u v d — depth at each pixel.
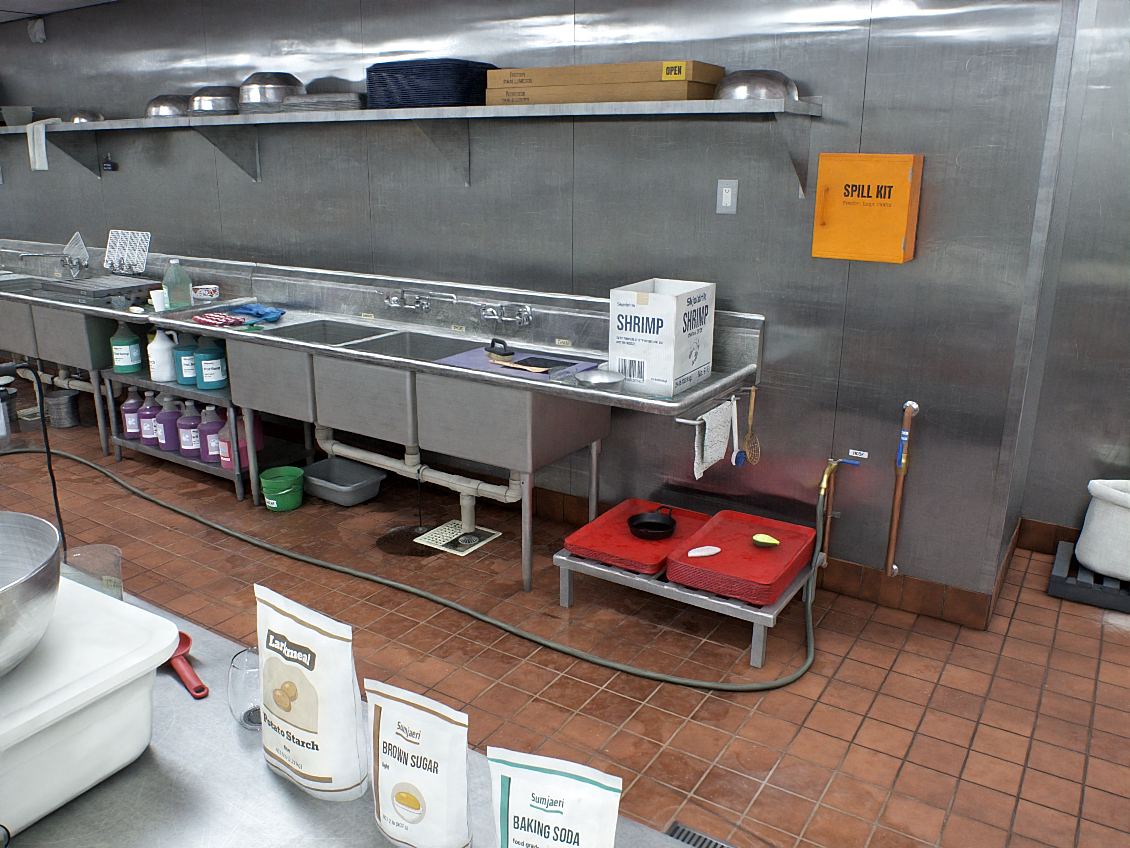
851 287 3.318
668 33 3.458
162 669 1.436
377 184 4.456
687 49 3.433
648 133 3.607
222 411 4.930
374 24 4.225
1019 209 2.949
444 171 4.210
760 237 3.460
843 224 3.098
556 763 0.926
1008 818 2.381
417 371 3.625
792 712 2.857
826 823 2.372
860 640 3.286
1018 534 4.051
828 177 3.086
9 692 1.061
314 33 4.443
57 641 1.177
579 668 3.101
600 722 2.804
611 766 2.600
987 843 2.293
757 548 3.363
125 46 5.285
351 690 1.108
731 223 3.510
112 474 4.850
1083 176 3.578
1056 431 3.867
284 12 4.519
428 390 3.609
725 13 3.320
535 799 0.925
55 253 6.173
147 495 4.561
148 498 4.548
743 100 2.963
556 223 3.946
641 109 3.168
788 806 2.437
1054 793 2.474
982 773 2.562
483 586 3.686
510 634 3.319
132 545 4.028
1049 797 2.459
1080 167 3.576
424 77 3.652
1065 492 3.905
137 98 5.338
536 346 4.096
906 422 3.260
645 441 3.970
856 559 3.565
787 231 3.397
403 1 4.101
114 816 1.110
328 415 3.975
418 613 3.464
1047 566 3.882
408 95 3.721
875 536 3.499
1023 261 2.981
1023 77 2.847
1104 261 3.611
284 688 1.130
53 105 5.847
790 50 3.226
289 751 1.145
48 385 6.752
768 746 2.690
